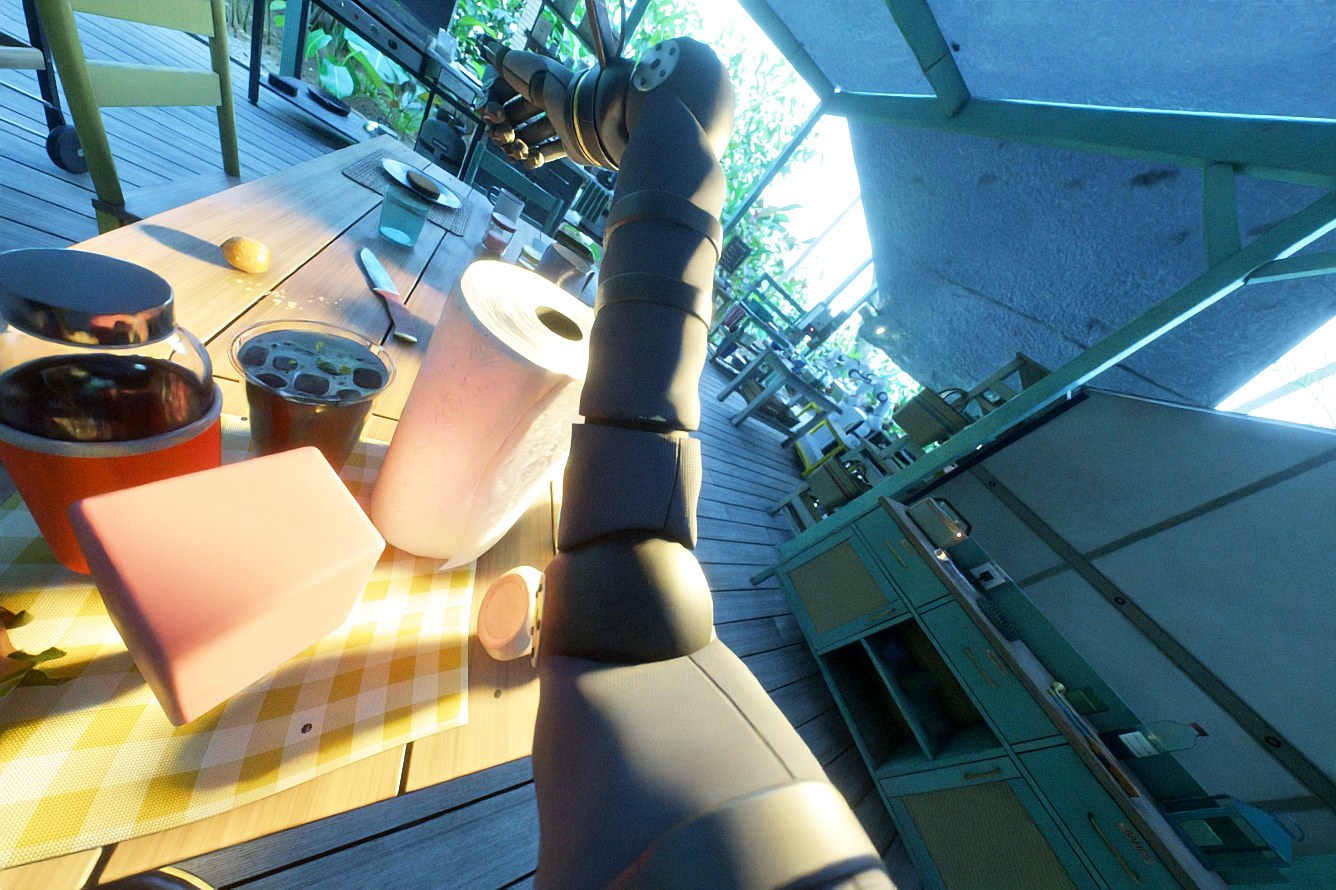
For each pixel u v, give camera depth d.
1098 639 1.331
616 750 0.087
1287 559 1.084
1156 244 1.814
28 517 0.209
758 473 3.039
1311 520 1.071
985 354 3.745
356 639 0.270
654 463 0.164
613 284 0.178
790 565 1.742
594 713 0.100
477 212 1.070
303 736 0.222
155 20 0.616
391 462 0.290
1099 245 2.065
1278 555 1.098
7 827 0.150
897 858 1.255
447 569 0.347
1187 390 2.111
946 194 2.841
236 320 0.385
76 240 0.934
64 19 0.496
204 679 0.145
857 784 1.380
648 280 0.170
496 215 0.905
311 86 2.215
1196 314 1.841
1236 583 1.142
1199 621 1.176
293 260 0.486
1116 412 1.468
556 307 0.287
